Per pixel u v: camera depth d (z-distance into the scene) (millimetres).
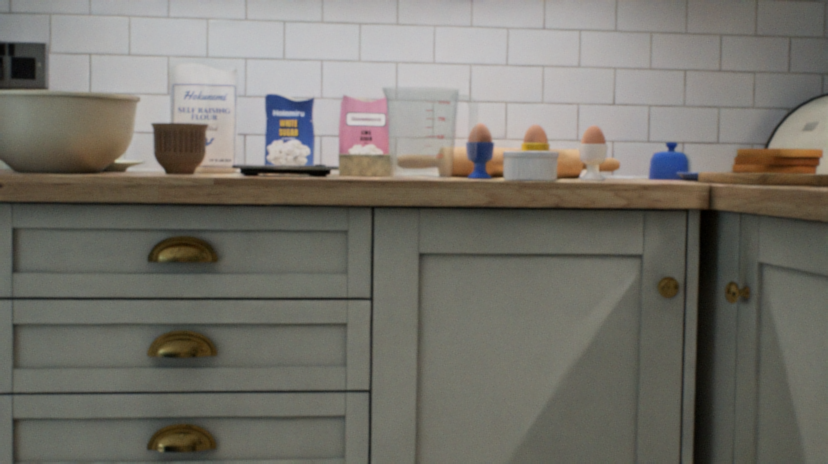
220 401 1856
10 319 1809
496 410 1919
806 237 1651
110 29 2358
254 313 1854
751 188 1737
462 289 1901
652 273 1929
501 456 1924
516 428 1925
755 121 2532
